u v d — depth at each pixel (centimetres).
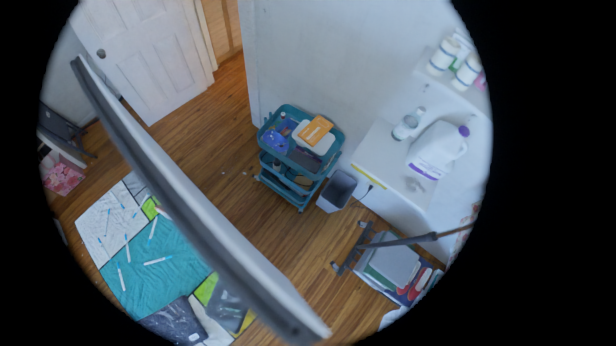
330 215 155.0
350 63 85.2
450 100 64.2
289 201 153.1
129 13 125.8
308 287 128.9
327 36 84.0
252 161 181.3
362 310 118.3
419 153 70.6
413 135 85.6
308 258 139.1
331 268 134.8
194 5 177.4
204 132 199.3
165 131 201.0
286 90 130.1
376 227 148.4
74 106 188.9
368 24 68.6
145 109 186.8
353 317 116.3
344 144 125.9
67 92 175.3
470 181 75.7
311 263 137.2
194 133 198.9
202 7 187.6
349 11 70.1
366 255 118.0
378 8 62.3
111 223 86.2
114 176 175.1
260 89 151.6
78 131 189.7
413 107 77.2
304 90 118.1
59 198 161.7
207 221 29.1
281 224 152.5
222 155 185.2
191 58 188.0
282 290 26.8
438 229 111.4
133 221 87.1
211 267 25.8
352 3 67.3
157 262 78.0
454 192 86.4
